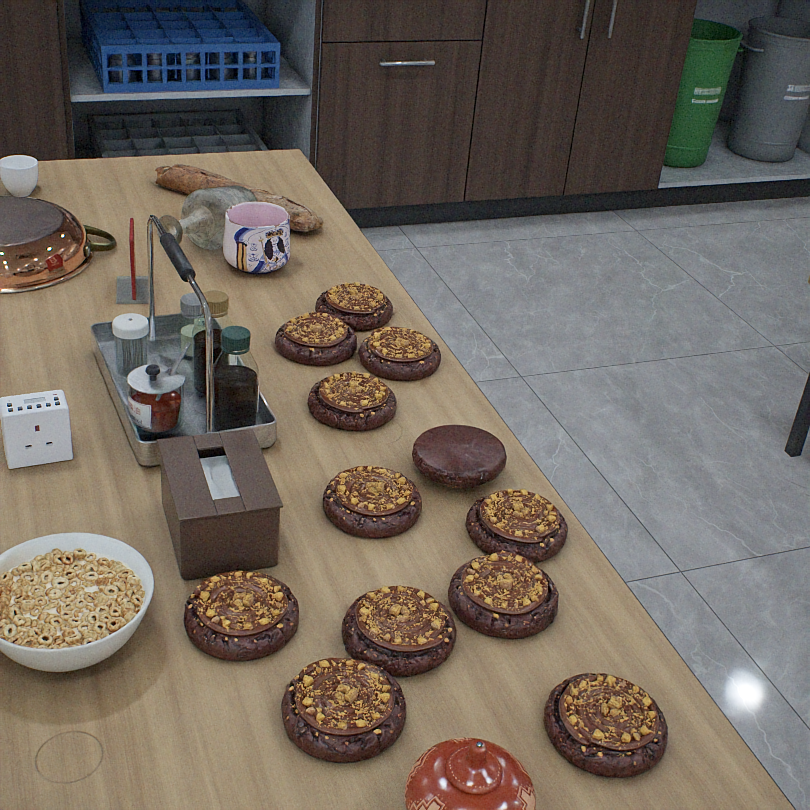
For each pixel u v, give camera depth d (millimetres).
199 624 1087
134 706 1023
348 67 3371
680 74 3795
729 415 2967
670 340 3284
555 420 2878
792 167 4249
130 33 3350
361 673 1041
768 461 2802
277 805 948
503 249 3712
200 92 3293
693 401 3011
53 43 3057
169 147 3666
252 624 1082
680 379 3102
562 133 3737
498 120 3632
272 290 1715
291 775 974
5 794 935
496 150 3687
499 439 1430
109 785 951
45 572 1087
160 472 1315
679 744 1039
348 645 1090
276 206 1769
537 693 1077
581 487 2647
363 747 985
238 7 3662
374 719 997
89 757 973
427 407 1478
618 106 3755
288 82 3431
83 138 3815
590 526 2527
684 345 3266
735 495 2671
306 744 987
